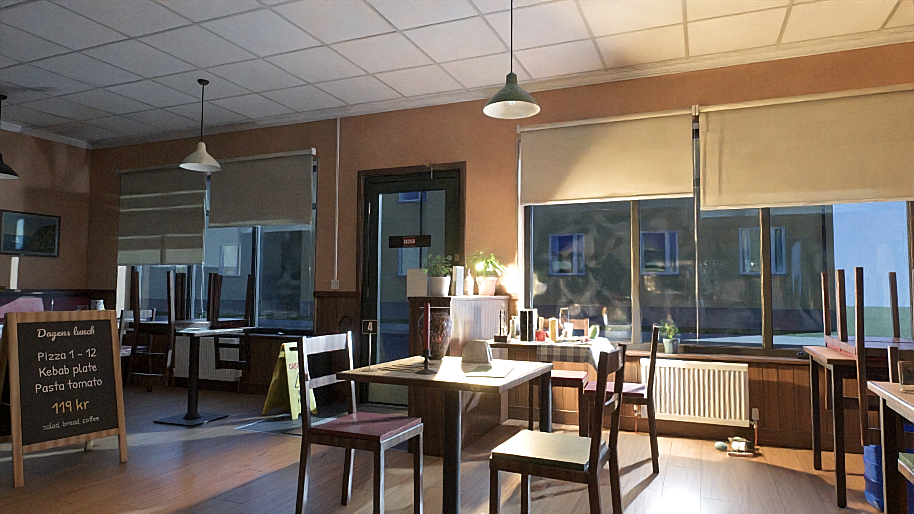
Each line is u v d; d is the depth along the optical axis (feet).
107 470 11.084
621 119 14.791
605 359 6.581
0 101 17.321
